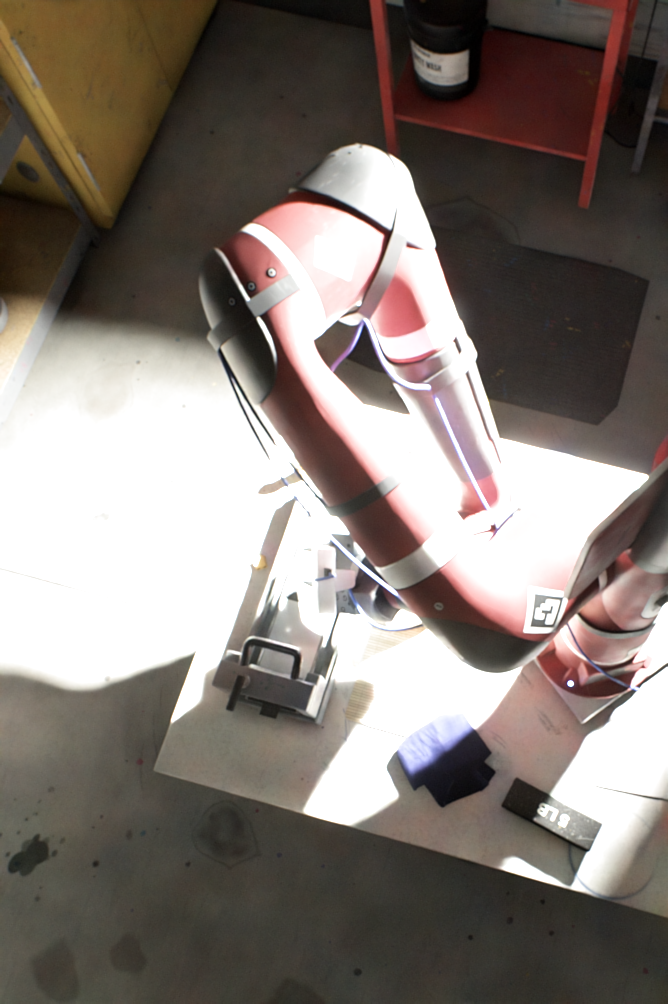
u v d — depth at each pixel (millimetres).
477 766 1113
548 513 793
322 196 611
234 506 2175
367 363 2281
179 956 1890
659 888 1084
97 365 2283
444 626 769
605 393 2254
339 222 615
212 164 2458
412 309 709
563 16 2381
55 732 2022
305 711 1029
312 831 1961
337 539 1018
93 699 2043
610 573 818
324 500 716
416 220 660
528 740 1133
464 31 2089
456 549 733
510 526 814
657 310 2329
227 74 2546
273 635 1124
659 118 2239
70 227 2281
